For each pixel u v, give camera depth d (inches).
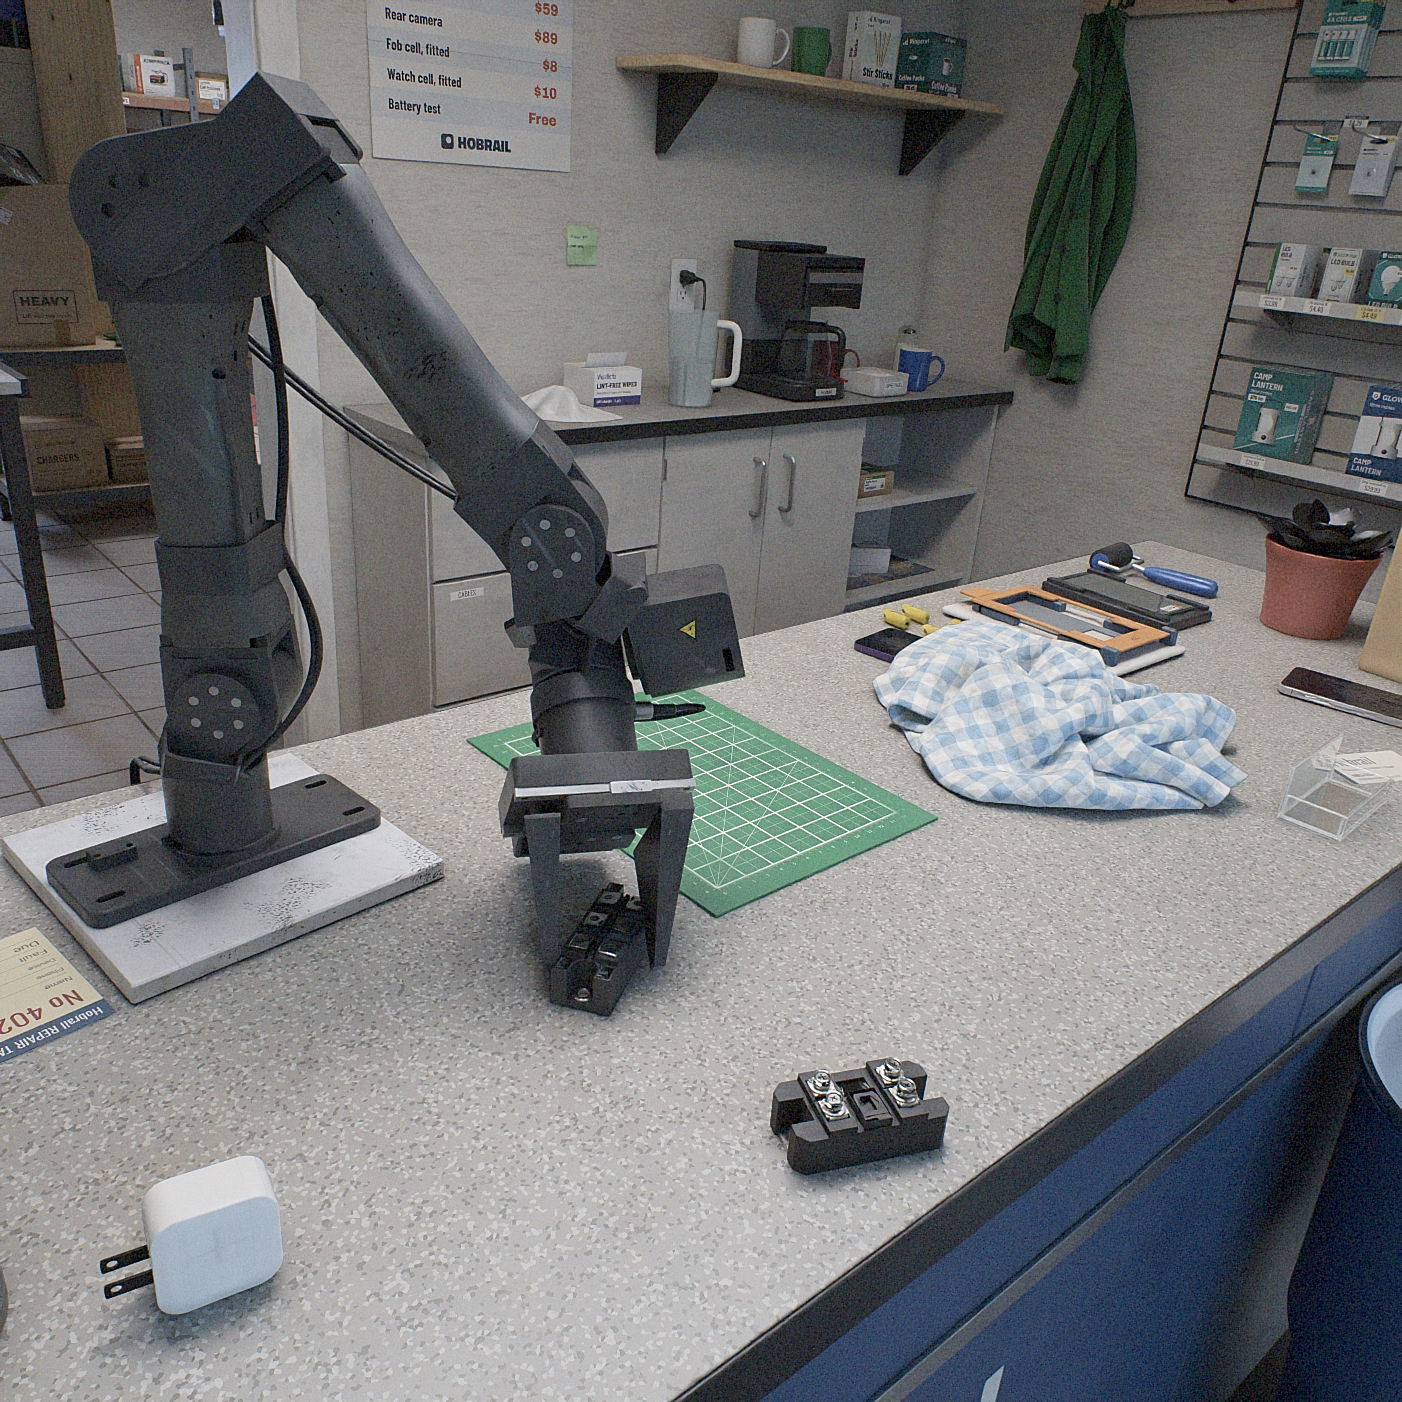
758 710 40.69
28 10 158.31
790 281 101.29
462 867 30.32
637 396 98.20
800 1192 21.26
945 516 129.48
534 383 99.56
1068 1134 23.96
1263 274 98.90
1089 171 103.03
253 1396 17.09
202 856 27.88
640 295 103.35
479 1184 20.93
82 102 163.66
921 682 39.85
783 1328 18.78
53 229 157.80
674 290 105.27
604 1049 24.38
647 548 97.50
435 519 83.35
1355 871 33.31
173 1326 18.01
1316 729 42.55
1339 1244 40.59
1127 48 104.31
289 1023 24.45
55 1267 18.81
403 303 23.44
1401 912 42.21
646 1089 23.40
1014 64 112.86
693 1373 17.89
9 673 125.34
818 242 114.51
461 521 84.77
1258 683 46.40
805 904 29.84
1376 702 44.32
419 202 87.80
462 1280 19.10
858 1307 20.32
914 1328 26.40
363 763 35.15
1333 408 96.94
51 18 158.16
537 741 27.02
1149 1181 33.42
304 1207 20.21
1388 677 47.77
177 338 23.37
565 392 90.44
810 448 105.28
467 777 34.79
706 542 101.08
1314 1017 39.48
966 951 28.45
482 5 85.63
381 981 25.90
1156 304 107.23
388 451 26.78
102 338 171.57
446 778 34.65
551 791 24.81
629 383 97.21
